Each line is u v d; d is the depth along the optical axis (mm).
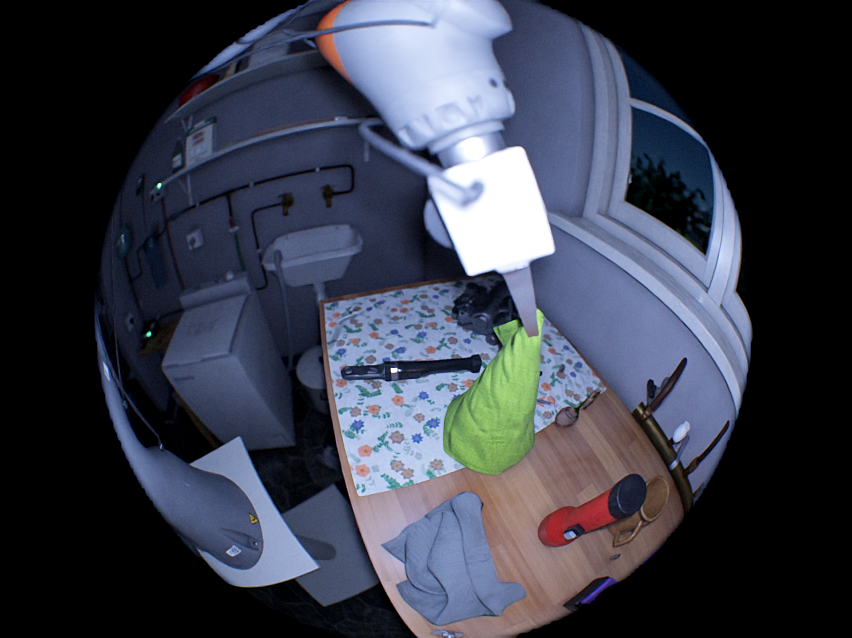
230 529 192
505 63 457
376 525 267
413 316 634
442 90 111
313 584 523
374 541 246
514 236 157
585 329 526
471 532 228
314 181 1021
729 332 164
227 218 925
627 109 282
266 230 1057
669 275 320
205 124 494
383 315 632
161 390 966
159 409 914
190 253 905
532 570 192
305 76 665
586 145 403
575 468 325
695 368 237
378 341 561
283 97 695
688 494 113
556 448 362
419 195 1251
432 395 456
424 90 113
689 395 245
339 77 734
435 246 1301
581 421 400
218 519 182
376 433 390
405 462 352
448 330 598
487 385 306
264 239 1078
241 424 905
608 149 379
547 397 446
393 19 67
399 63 101
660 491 176
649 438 335
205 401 757
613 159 399
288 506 864
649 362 354
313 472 1046
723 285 177
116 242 396
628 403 407
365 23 66
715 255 205
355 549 744
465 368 480
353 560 693
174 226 770
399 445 375
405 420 413
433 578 193
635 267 329
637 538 157
